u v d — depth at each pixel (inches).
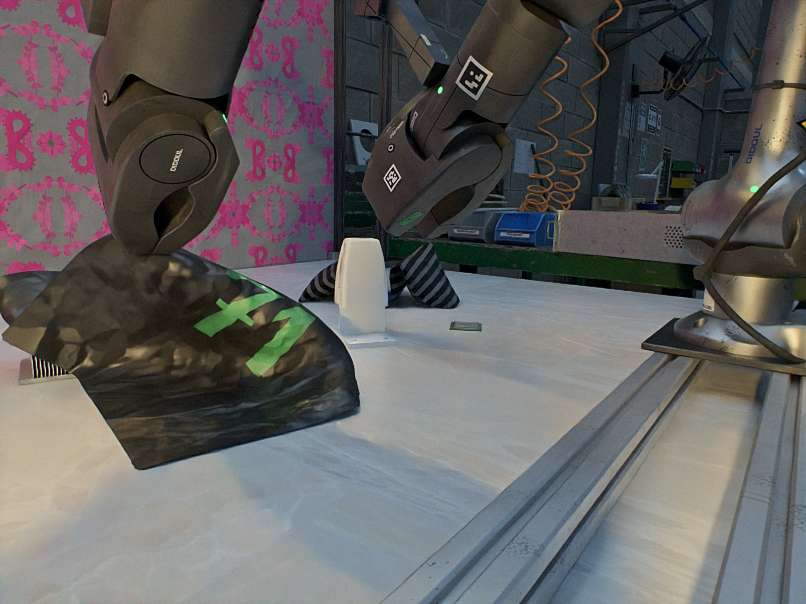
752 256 17.13
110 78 11.27
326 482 11.80
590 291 37.54
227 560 9.22
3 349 20.81
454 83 17.00
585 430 11.83
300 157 47.53
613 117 182.70
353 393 15.89
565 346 23.26
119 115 11.33
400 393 17.23
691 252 19.74
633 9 175.85
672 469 12.76
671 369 16.32
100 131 13.19
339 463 12.65
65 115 32.49
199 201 13.56
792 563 7.60
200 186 13.16
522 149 147.07
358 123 97.00
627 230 42.51
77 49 32.55
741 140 311.05
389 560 9.33
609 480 10.50
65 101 32.40
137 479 11.73
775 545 8.34
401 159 18.78
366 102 98.85
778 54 17.01
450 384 18.18
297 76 46.13
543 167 158.91
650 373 16.00
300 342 17.29
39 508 10.58
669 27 238.10
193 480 11.74
